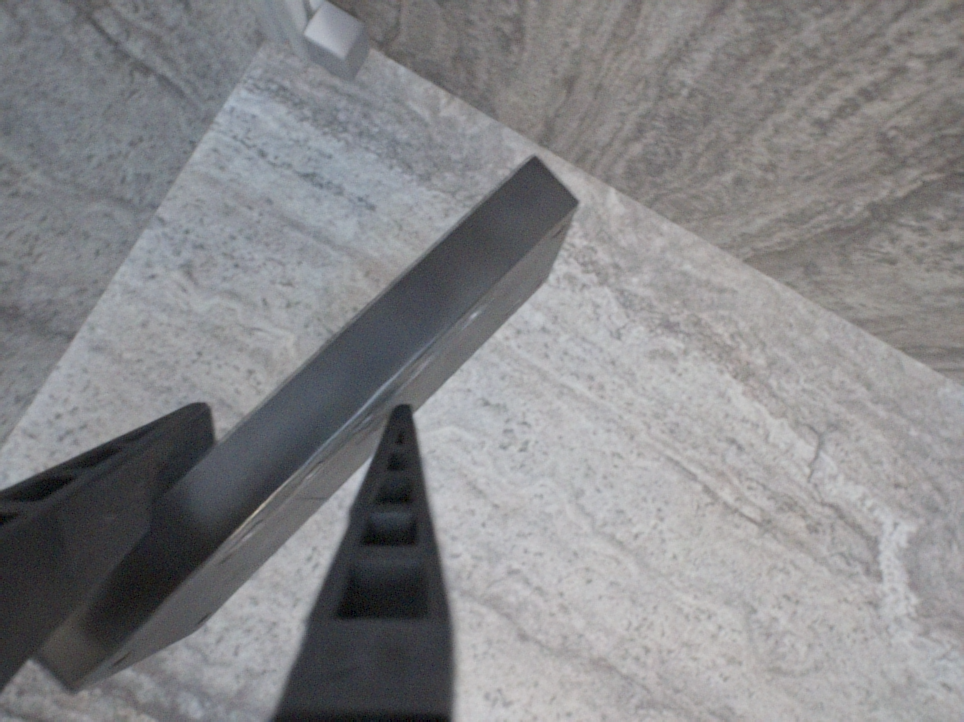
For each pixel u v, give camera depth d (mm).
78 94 253
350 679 61
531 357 367
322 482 154
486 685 349
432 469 356
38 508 95
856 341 392
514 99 342
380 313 137
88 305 336
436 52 338
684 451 373
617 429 370
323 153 364
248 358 349
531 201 147
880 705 374
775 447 380
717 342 381
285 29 341
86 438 336
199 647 334
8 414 320
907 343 379
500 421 362
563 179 379
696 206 351
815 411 385
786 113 247
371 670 62
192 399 344
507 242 144
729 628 367
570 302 373
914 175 244
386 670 62
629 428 371
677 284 382
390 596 84
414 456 118
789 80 230
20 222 260
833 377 388
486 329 180
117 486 112
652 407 373
